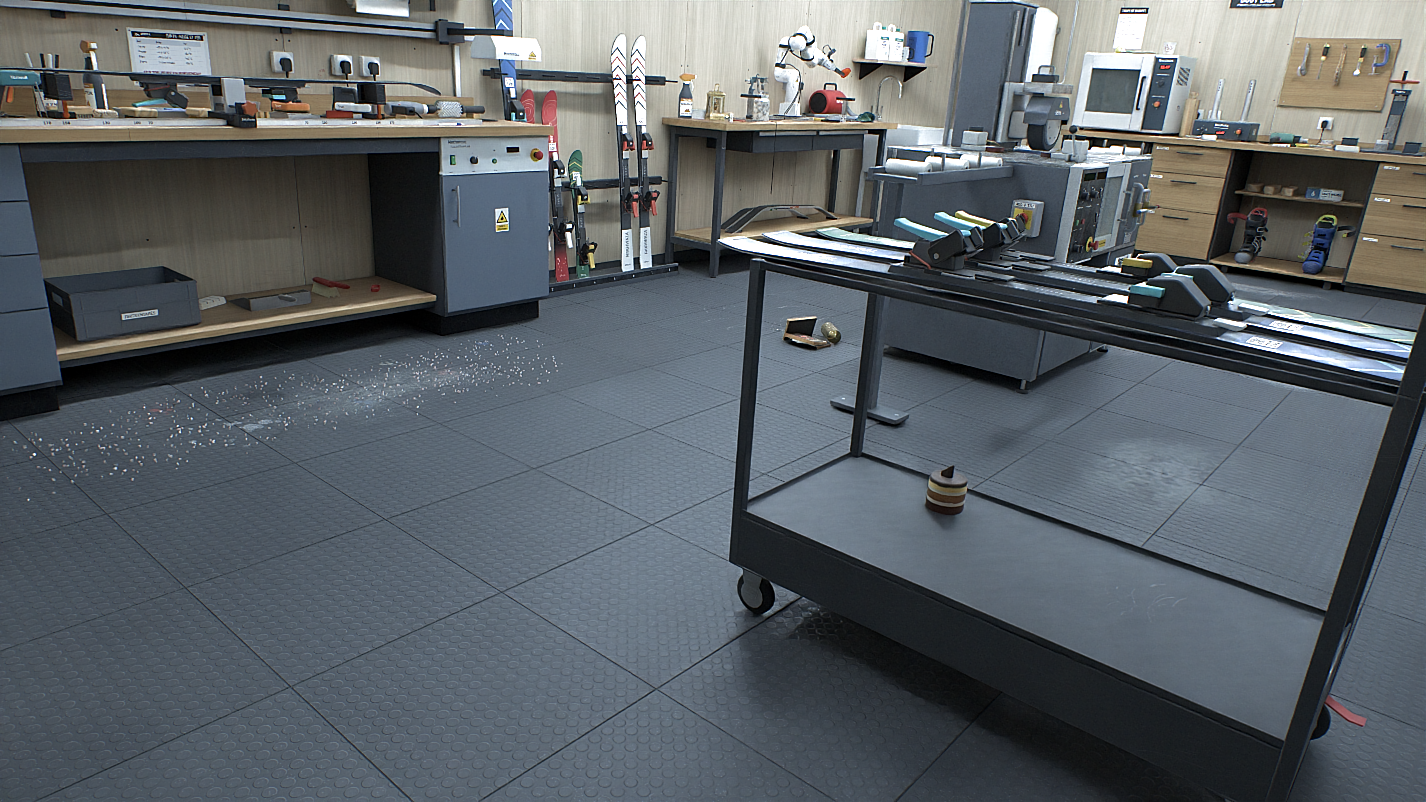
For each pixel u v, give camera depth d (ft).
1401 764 5.717
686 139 18.696
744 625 6.780
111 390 10.651
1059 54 25.011
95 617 6.446
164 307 10.826
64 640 6.182
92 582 6.860
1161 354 4.531
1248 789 4.709
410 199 13.128
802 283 18.232
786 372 12.662
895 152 10.691
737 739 5.616
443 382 11.518
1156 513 8.989
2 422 9.597
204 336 10.965
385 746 5.394
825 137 19.809
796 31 20.418
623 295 16.457
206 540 7.531
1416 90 20.265
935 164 11.092
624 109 16.705
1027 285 5.263
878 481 7.338
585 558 7.581
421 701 5.788
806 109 21.428
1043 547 6.423
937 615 5.733
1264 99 22.152
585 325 14.412
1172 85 21.787
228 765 5.186
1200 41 22.767
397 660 6.168
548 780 5.207
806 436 10.433
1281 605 5.849
